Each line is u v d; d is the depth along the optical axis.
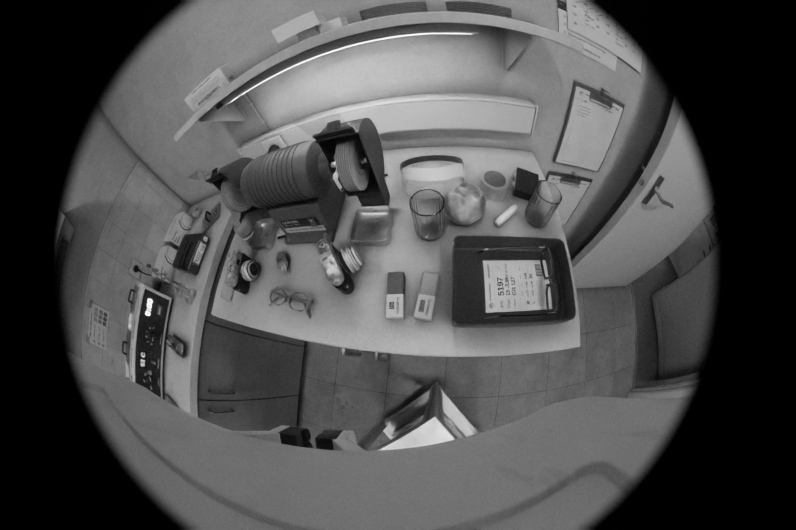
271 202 0.428
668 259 0.771
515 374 1.021
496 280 0.399
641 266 0.657
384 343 0.408
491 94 0.394
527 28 0.115
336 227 0.538
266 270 0.546
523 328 0.356
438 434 0.373
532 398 0.925
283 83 0.400
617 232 0.508
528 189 0.444
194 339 0.525
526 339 0.346
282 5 0.167
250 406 0.745
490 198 0.474
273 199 0.416
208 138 0.529
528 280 0.382
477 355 0.360
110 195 0.325
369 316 0.436
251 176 0.384
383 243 0.480
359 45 0.316
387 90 0.440
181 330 0.554
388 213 0.521
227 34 0.188
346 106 0.482
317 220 0.488
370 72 0.390
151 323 0.489
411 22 0.162
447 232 0.473
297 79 0.396
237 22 0.165
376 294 0.452
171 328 0.577
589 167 0.469
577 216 0.726
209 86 0.247
